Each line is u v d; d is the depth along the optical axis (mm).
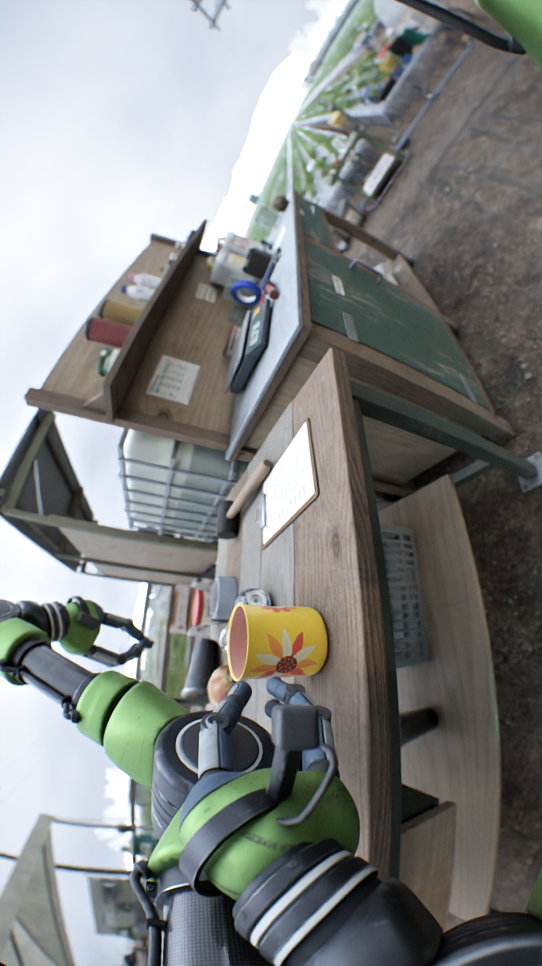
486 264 1055
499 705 664
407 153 1705
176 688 7026
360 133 1610
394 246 1788
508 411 908
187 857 65
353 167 2236
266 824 81
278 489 569
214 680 533
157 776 145
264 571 554
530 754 510
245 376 855
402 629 717
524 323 876
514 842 381
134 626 451
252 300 1127
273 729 103
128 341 773
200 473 1057
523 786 473
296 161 6585
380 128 2147
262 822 82
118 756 176
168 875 77
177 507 1389
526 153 795
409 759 633
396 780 228
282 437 628
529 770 486
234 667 313
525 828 386
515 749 555
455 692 604
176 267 1055
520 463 723
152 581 3851
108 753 179
